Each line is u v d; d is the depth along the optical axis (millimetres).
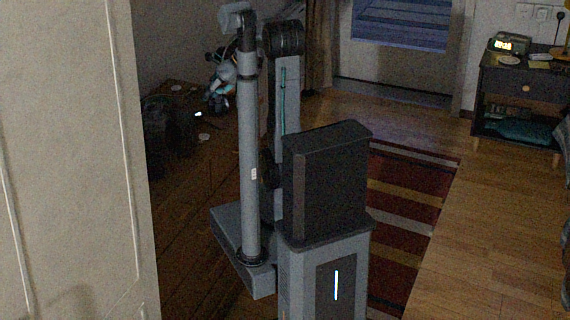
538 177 3428
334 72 4606
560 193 3302
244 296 2735
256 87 1492
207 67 3105
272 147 1738
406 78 4376
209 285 2395
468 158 3606
